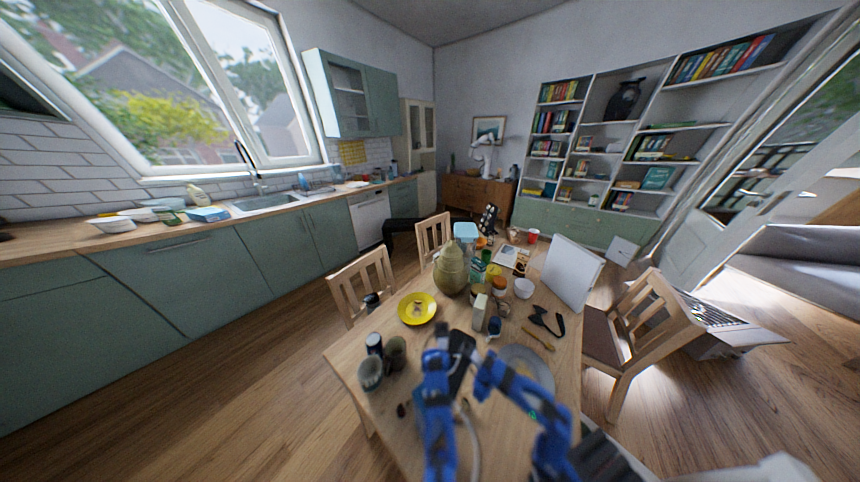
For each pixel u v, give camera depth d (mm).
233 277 1666
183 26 1705
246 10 1876
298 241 1950
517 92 2904
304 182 2055
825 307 1725
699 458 1180
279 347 1588
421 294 1053
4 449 1331
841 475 1240
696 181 2295
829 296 1704
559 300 1048
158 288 1432
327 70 1999
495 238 1627
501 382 455
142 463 1186
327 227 2139
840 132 1454
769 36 1777
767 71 1904
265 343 1622
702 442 1229
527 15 2561
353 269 1146
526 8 2428
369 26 2532
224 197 1921
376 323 918
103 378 1480
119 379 1517
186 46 1735
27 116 1254
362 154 2788
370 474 1049
